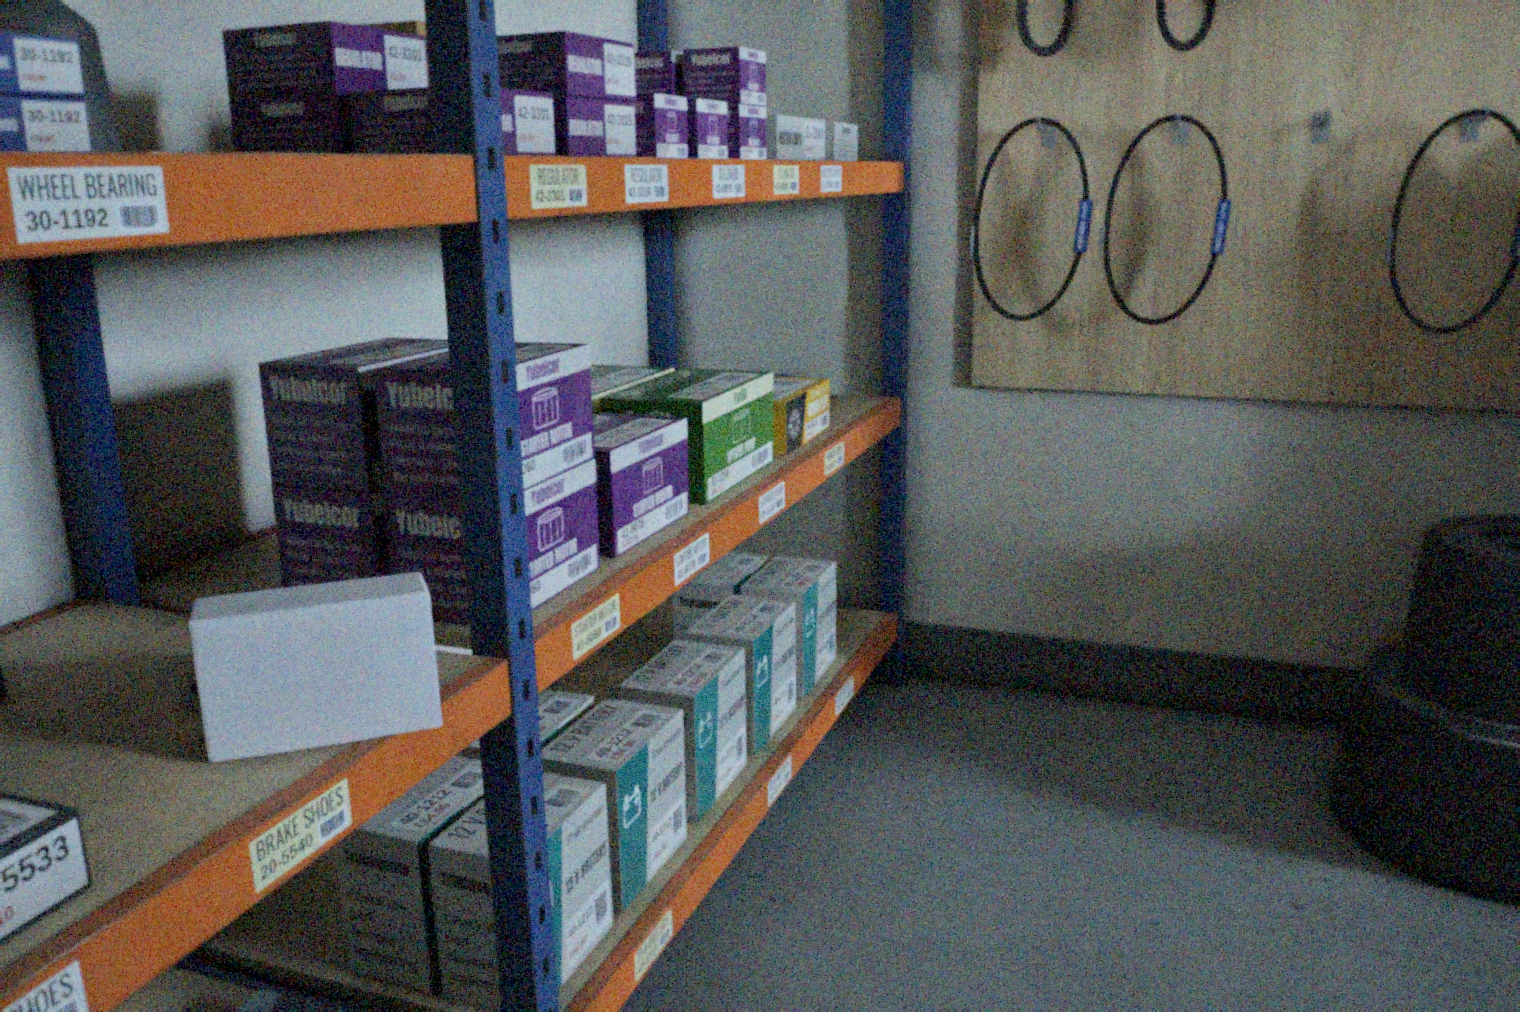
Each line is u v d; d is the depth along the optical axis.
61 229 0.558
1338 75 1.720
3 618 1.043
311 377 1.023
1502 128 1.664
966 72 1.920
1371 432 1.838
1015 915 1.481
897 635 2.140
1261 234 1.806
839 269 2.068
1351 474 1.862
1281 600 1.944
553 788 1.200
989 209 1.936
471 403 0.909
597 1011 1.146
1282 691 1.971
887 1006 1.322
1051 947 1.417
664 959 1.409
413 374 0.985
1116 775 1.821
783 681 1.697
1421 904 1.480
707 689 1.445
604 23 1.940
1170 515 1.973
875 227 2.030
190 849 0.683
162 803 0.736
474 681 0.912
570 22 1.843
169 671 0.938
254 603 0.795
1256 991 1.330
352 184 0.743
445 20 0.842
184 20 1.172
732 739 1.536
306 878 1.342
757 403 1.524
